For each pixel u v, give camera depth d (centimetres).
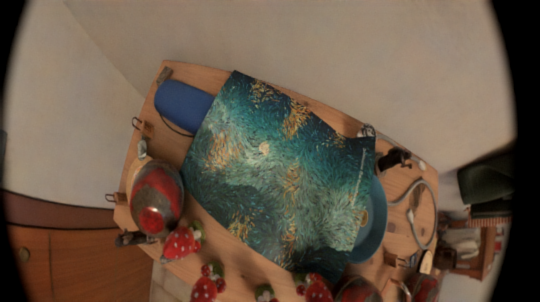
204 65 31.2
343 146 24.0
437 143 19.0
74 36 18.5
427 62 10.6
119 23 21.6
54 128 18.1
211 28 21.9
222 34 22.6
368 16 12.0
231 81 26.2
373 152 19.1
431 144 20.5
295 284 19.2
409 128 21.8
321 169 23.5
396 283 16.7
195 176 23.0
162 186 15.2
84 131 32.0
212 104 21.7
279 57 23.6
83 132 31.6
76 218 28.1
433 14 6.2
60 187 21.6
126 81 49.3
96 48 29.4
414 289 14.0
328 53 19.2
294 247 21.1
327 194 21.0
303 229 21.6
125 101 51.6
